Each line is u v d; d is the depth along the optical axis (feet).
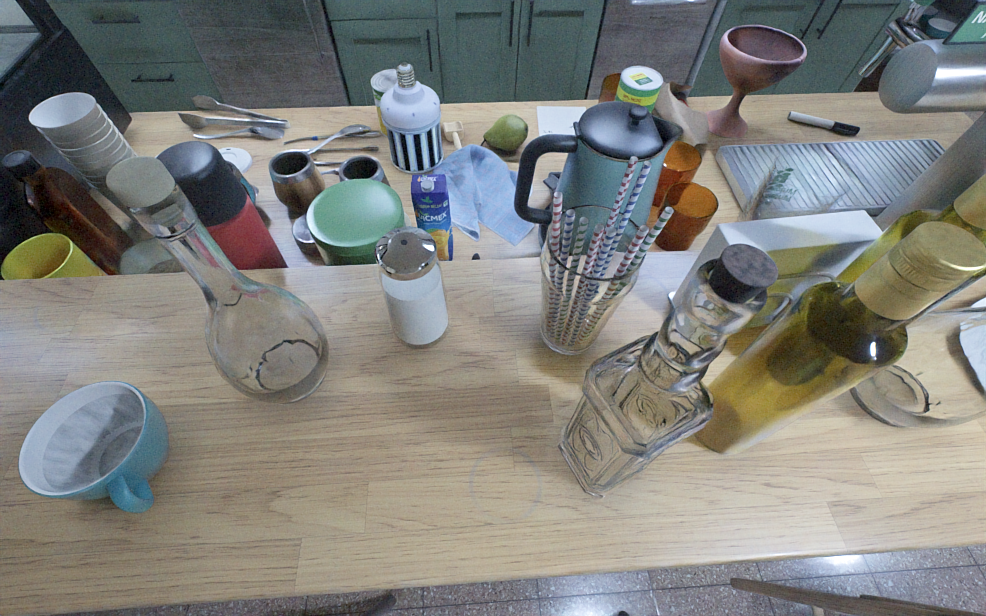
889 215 2.391
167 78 6.328
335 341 1.615
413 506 1.317
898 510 1.325
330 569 1.227
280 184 2.420
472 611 4.017
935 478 1.376
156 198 0.842
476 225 2.550
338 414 1.467
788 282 1.489
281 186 2.428
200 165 1.566
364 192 2.043
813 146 2.895
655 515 1.310
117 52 6.004
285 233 2.548
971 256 0.719
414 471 1.371
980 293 1.761
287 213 2.633
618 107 2.013
